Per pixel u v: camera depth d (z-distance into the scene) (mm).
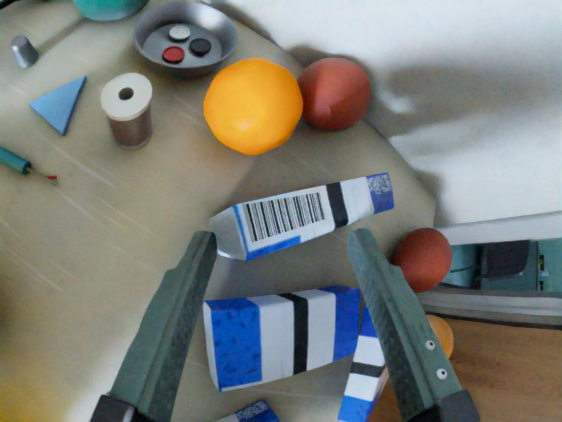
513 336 574
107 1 92
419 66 148
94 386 90
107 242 113
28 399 63
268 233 102
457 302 952
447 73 138
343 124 159
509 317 657
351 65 143
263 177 165
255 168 163
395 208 231
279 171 171
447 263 171
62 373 82
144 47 128
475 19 87
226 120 117
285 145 176
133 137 111
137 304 116
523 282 1472
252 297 148
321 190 118
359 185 131
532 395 371
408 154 248
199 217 141
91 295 103
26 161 84
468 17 89
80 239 104
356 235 118
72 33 101
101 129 115
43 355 78
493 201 226
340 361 177
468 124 167
